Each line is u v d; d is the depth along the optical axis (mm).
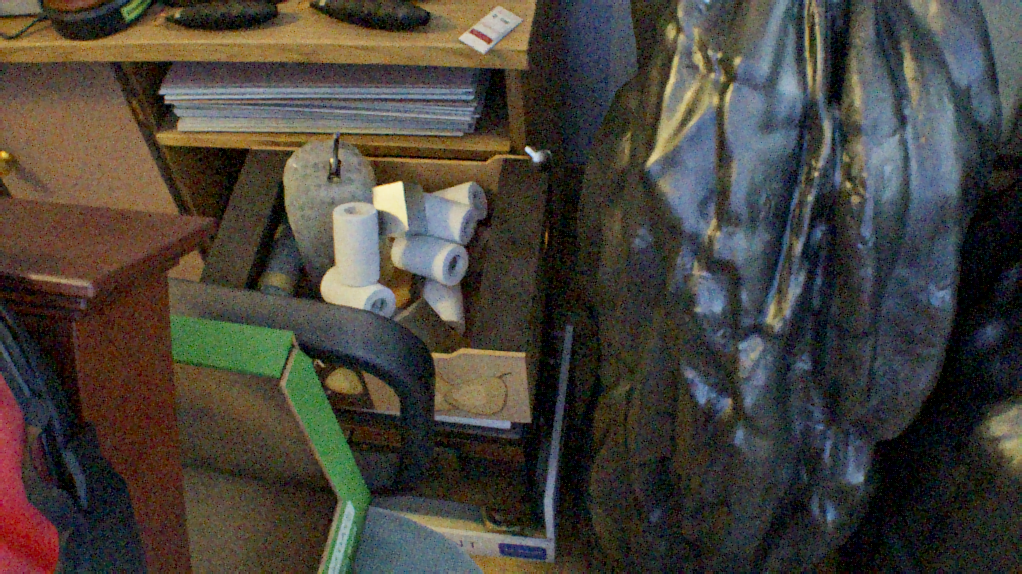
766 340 683
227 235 986
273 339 627
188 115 1107
